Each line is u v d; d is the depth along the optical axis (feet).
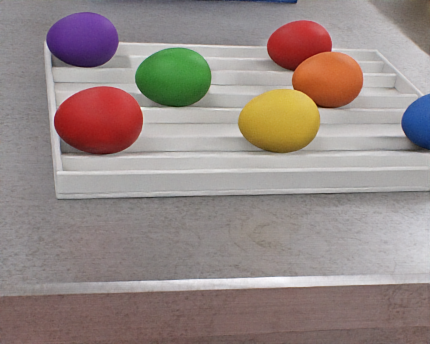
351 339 1.626
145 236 1.458
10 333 1.327
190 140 1.725
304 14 2.762
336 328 1.472
